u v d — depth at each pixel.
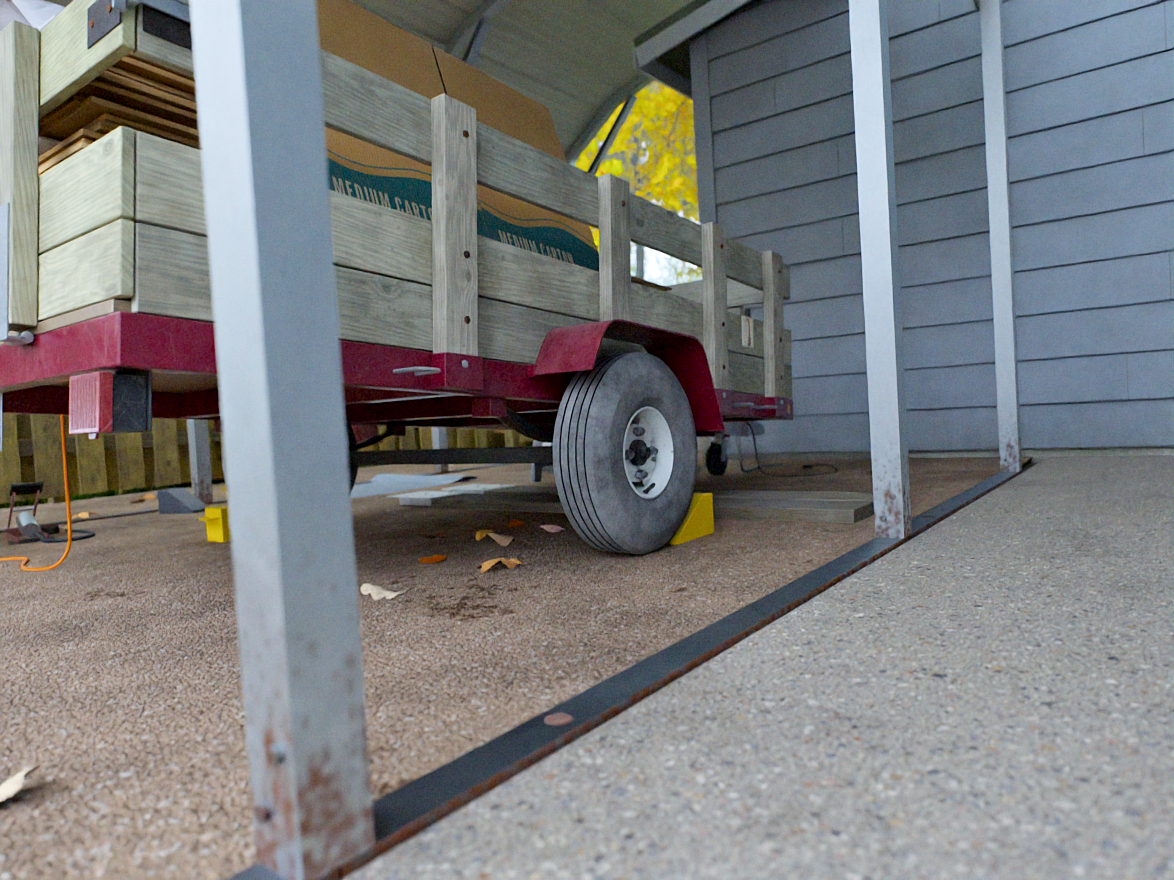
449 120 1.505
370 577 1.751
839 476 3.299
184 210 1.139
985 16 2.954
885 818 0.633
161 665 1.177
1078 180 3.481
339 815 0.596
